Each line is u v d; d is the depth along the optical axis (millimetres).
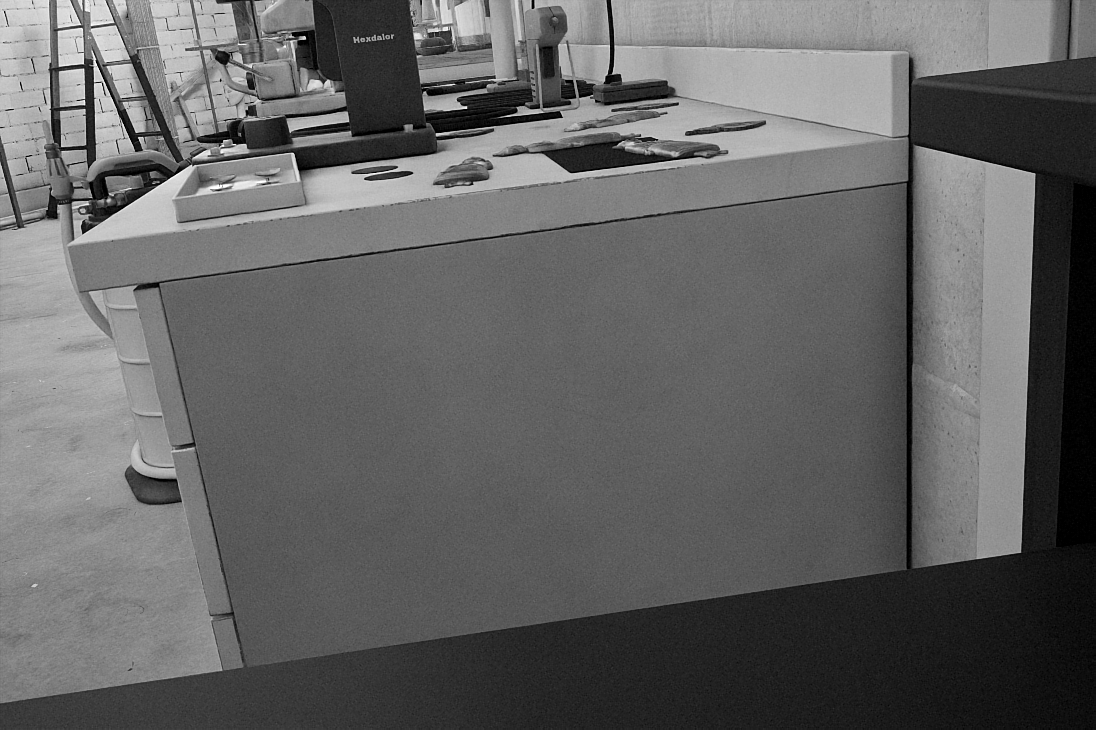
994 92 231
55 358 3532
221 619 791
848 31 845
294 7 1899
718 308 776
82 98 7448
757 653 262
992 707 234
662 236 753
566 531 811
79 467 2528
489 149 969
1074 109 202
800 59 904
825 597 283
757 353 791
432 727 248
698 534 829
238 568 779
